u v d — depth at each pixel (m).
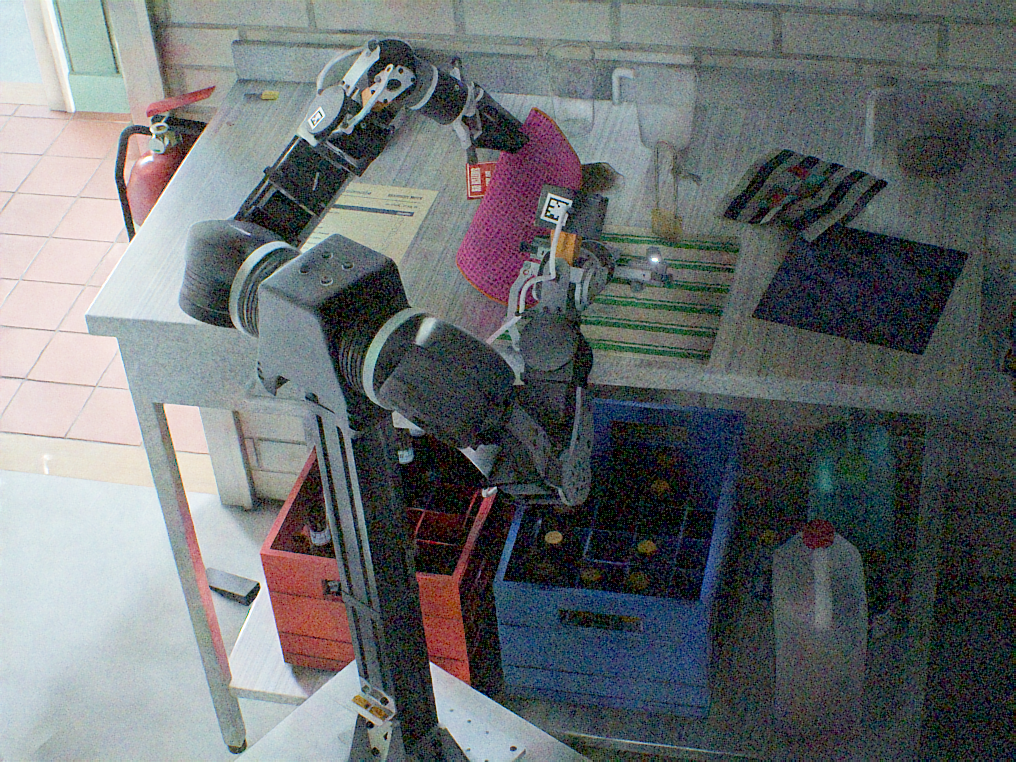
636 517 3.045
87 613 3.280
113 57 4.473
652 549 2.842
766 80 2.651
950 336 2.275
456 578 2.726
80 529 3.444
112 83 4.501
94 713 3.104
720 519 2.780
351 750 2.307
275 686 2.918
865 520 2.825
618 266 2.147
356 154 2.206
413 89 2.195
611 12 2.670
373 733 2.311
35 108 4.602
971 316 2.302
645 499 3.044
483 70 2.746
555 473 1.969
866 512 2.814
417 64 2.233
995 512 3.101
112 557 3.383
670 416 2.984
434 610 2.771
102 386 3.758
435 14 2.731
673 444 3.028
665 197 2.537
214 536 3.407
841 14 2.589
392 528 2.094
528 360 2.016
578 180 2.394
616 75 2.621
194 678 3.149
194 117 2.949
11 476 3.568
